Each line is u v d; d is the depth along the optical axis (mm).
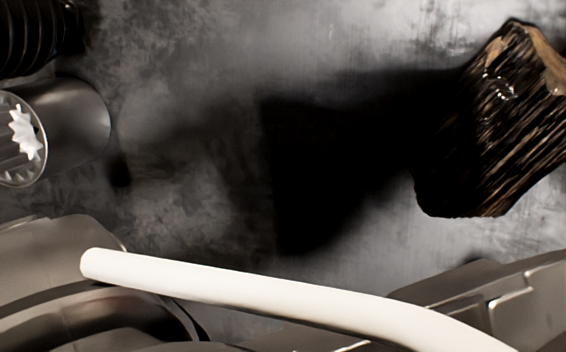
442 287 119
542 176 194
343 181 260
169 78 276
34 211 328
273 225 278
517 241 241
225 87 267
